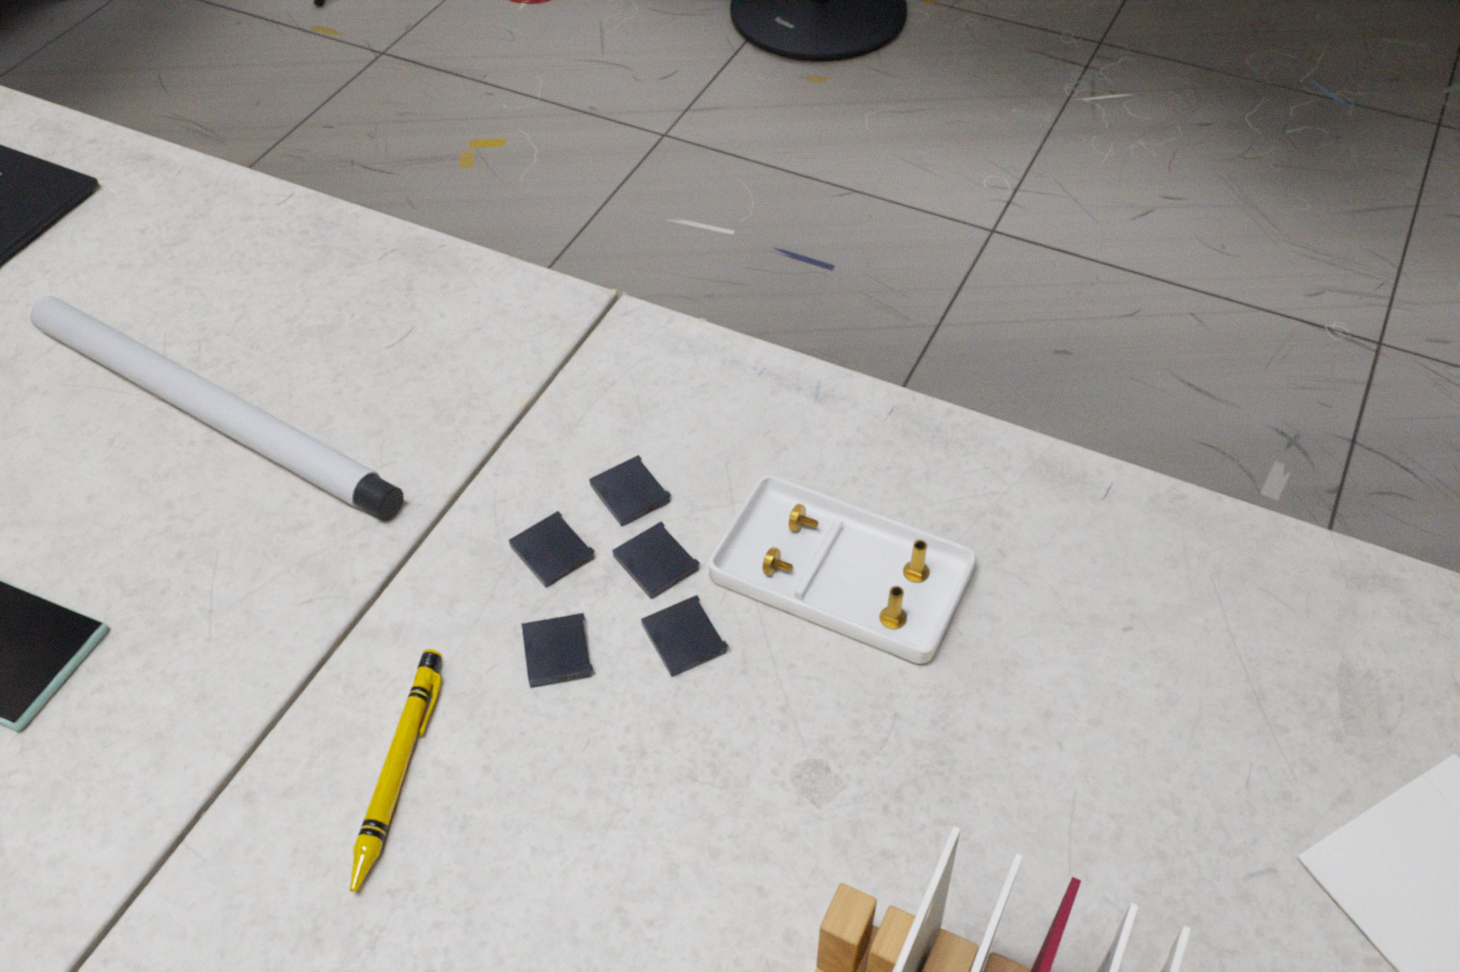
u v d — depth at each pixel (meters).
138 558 0.799
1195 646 0.748
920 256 2.114
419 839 0.681
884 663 0.744
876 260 2.110
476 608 0.772
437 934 0.650
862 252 2.122
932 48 2.488
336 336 0.919
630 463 0.832
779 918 0.652
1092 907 0.653
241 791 0.700
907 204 2.197
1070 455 0.840
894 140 2.309
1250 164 2.250
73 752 0.716
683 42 2.513
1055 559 0.788
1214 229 2.144
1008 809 0.687
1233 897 0.655
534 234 2.162
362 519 0.816
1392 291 2.046
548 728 0.721
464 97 2.410
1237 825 0.680
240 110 2.395
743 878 0.665
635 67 2.462
